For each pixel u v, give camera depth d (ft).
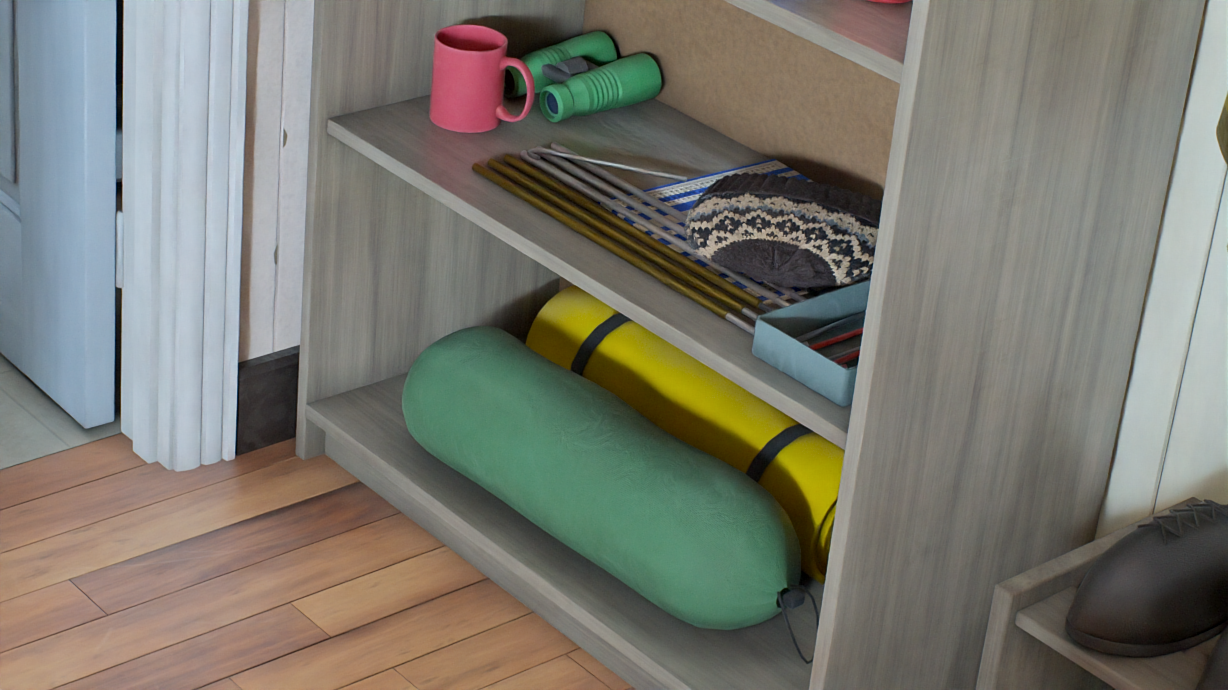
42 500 9.731
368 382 10.193
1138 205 8.084
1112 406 8.465
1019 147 7.554
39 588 9.218
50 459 9.995
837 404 7.878
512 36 9.944
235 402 9.994
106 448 10.101
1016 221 7.694
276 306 10.032
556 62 9.817
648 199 9.045
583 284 8.557
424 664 8.996
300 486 9.968
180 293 9.643
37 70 9.767
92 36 9.415
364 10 9.418
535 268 10.545
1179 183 8.196
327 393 10.073
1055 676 8.112
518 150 9.387
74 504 9.724
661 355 9.730
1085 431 8.420
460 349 9.523
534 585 9.114
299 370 10.001
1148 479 8.583
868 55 7.298
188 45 9.206
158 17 9.212
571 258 8.636
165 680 8.792
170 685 8.769
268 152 9.692
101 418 10.160
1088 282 8.077
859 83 9.065
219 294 9.741
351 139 9.418
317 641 9.065
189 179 9.445
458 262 10.247
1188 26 7.865
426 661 9.012
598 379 9.821
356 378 10.142
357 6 9.390
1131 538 7.611
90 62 9.455
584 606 8.934
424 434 9.506
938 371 7.746
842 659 8.038
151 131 9.402
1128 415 8.584
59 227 9.916
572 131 9.580
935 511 8.040
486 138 9.459
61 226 9.900
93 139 9.601
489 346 9.518
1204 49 8.000
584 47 9.901
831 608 7.915
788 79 9.337
